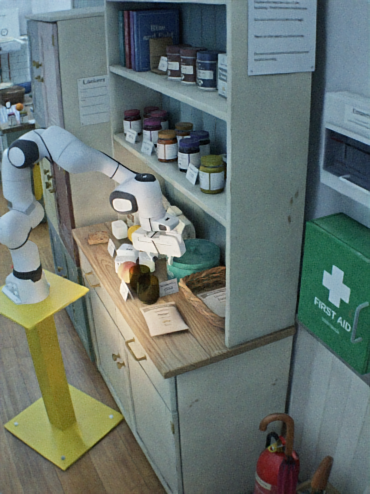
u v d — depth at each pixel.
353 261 1.299
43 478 2.163
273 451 1.686
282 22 1.256
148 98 2.269
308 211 1.659
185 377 1.602
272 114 1.359
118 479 2.187
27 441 2.349
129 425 2.358
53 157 1.744
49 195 2.908
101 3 3.099
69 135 1.745
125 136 2.221
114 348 2.259
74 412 2.467
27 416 2.503
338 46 1.346
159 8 2.010
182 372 1.571
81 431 2.432
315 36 1.316
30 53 2.634
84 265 2.407
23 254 1.986
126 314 1.800
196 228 2.260
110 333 2.260
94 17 2.075
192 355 1.605
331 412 1.685
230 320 1.588
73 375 2.820
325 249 1.397
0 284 3.660
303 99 1.384
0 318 3.287
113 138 2.273
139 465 2.266
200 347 1.640
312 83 1.490
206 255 1.954
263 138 1.377
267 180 1.439
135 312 1.811
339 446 1.675
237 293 1.556
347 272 1.330
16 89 5.093
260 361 1.730
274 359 1.759
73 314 2.994
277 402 1.872
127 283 1.978
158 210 1.743
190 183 1.721
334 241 1.354
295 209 1.528
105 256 2.164
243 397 1.770
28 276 2.031
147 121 2.028
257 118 1.343
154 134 2.040
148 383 1.828
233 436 1.841
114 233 2.320
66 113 2.200
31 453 2.296
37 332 2.143
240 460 1.931
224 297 1.812
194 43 1.900
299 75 1.347
